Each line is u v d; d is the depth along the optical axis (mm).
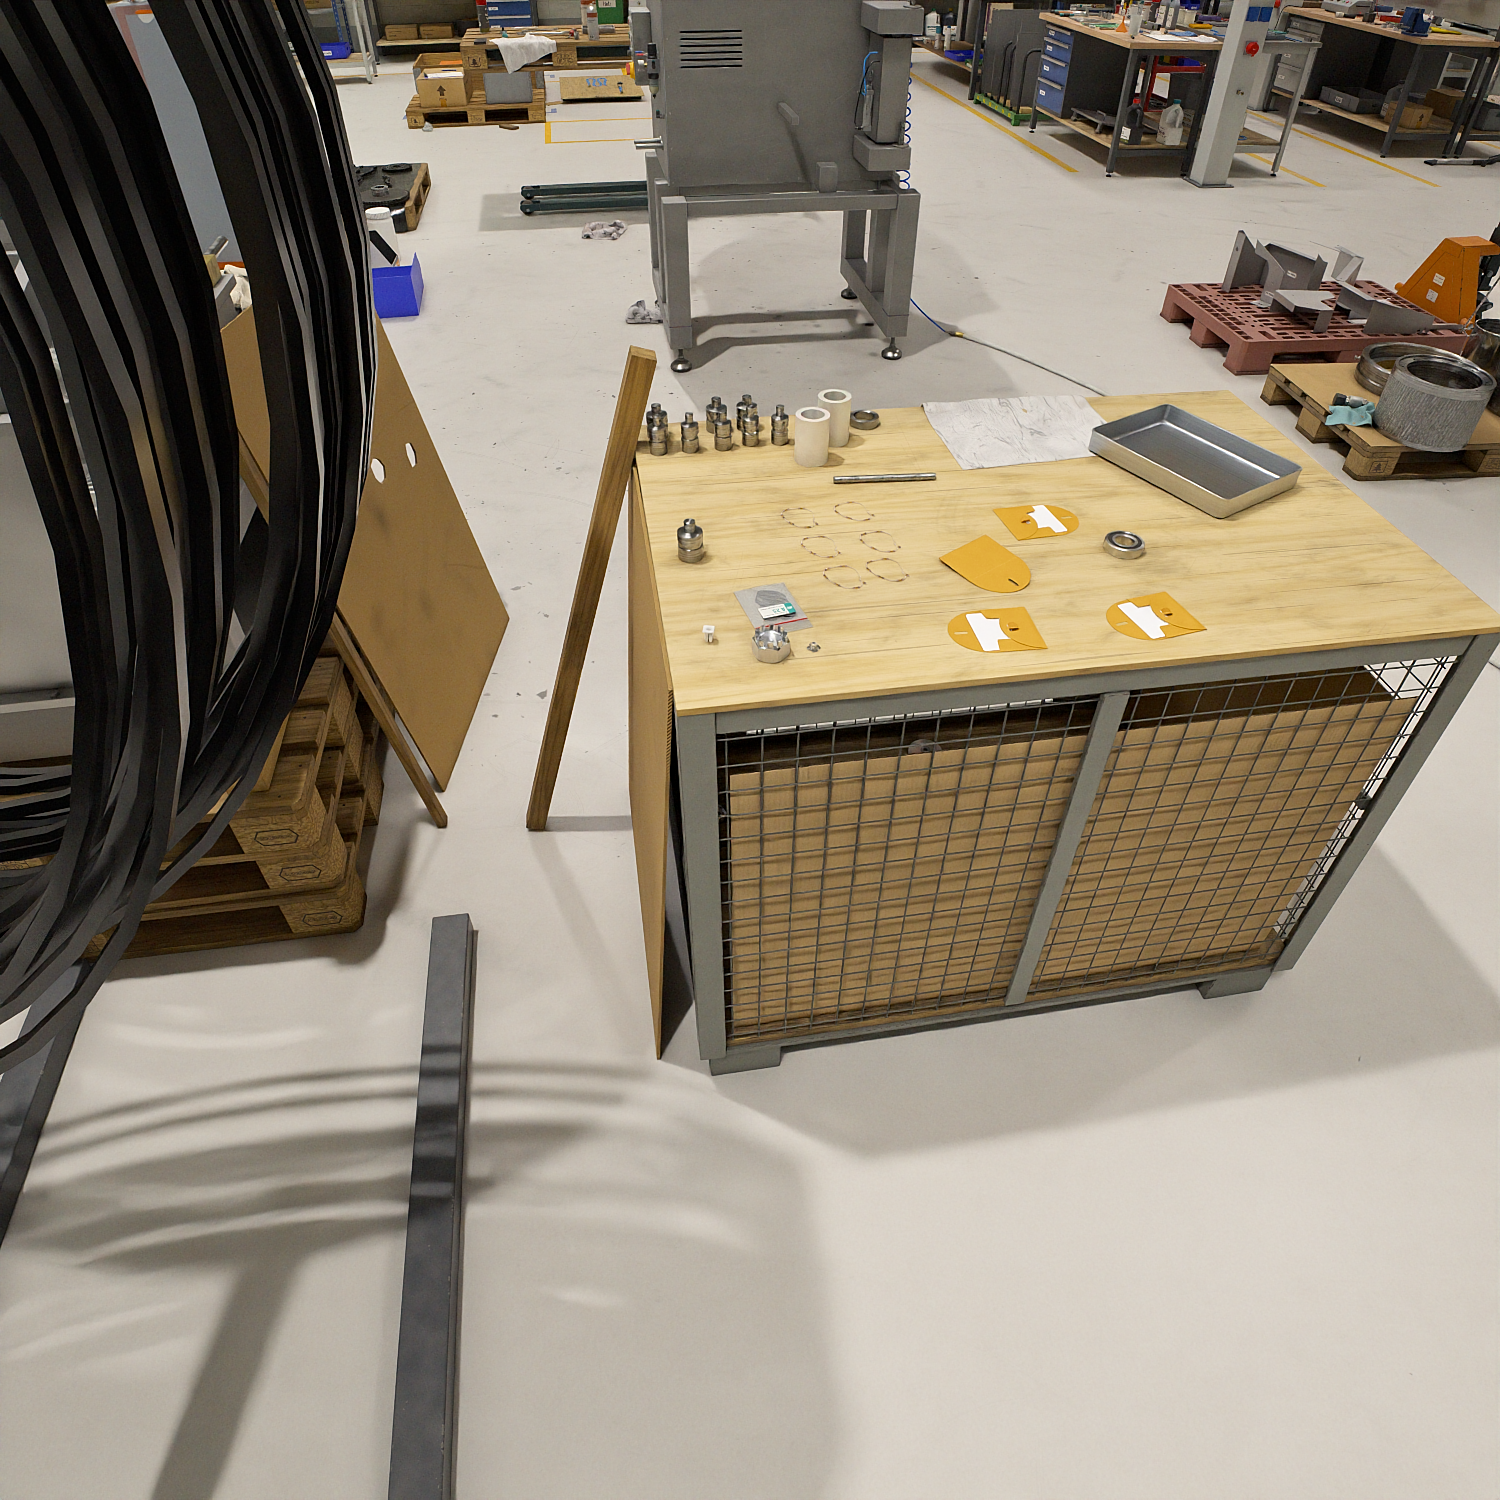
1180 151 7263
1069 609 1434
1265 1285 1664
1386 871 2347
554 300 5196
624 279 5447
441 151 7796
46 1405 1510
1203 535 1591
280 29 759
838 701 1311
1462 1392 1536
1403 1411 1519
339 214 858
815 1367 1576
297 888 2092
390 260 5538
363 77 10511
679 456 1775
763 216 6389
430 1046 1930
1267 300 4814
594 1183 1795
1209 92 7725
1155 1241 1721
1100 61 7648
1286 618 1423
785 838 1506
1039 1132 1871
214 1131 1855
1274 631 1399
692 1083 1943
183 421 652
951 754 1433
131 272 579
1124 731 1462
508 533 3453
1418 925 2228
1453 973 2132
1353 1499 1433
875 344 4759
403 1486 1400
